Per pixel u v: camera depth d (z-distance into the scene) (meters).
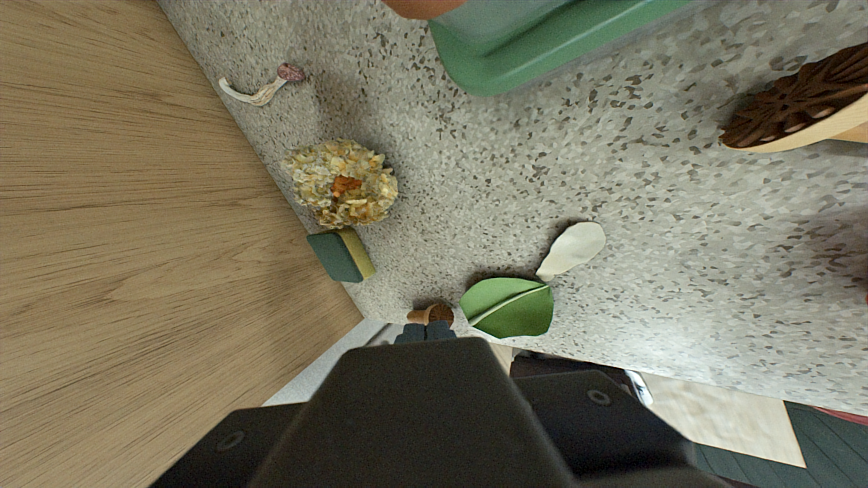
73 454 0.150
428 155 0.166
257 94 0.207
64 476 0.146
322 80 0.174
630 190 0.121
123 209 0.181
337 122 0.189
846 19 0.072
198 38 0.213
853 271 0.099
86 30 0.178
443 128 0.150
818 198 0.093
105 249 0.171
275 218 0.281
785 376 0.133
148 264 0.188
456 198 0.174
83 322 0.160
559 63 0.080
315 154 0.163
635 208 0.124
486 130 0.139
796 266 0.107
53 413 0.146
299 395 0.307
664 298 0.142
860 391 0.120
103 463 0.159
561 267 0.159
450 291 0.236
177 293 0.200
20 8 0.156
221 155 0.242
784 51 0.080
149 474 0.174
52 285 0.152
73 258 0.160
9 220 0.143
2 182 0.142
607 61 0.101
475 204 0.169
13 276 0.141
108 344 0.167
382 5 0.130
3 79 0.147
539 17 0.071
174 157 0.211
